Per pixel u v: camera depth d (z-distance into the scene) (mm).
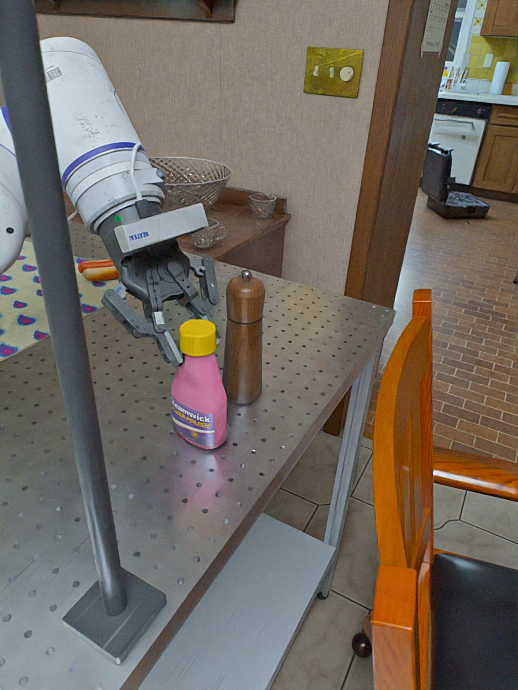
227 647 1021
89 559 461
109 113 530
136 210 529
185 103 1614
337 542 1225
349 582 1407
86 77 527
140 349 767
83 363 282
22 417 622
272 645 1029
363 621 1210
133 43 1608
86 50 542
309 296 955
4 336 776
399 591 336
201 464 570
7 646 393
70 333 268
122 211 526
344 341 821
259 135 1542
